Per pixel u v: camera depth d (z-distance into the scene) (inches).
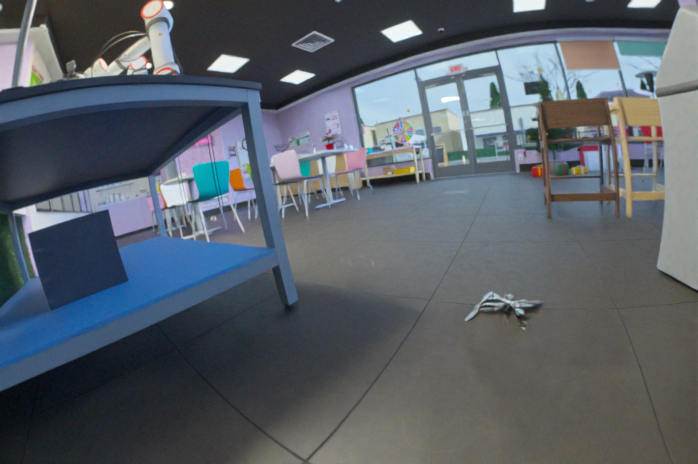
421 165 209.29
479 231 53.13
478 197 93.96
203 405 17.31
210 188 94.60
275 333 28.82
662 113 12.57
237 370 22.36
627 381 8.49
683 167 10.97
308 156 128.69
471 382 16.39
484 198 89.83
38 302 19.06
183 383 20.05
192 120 35.09
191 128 39.11
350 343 25.11
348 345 24.82
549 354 15.84
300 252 62.09
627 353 10.70
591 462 5.26
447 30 149.97
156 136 36.78
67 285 19.36
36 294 22.47
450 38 163.05
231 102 27.70
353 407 16.69
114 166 45.71
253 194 274.17
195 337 28.91
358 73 218.57
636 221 32.54
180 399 17.74
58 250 18.77
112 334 16.09
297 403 17.71
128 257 42.75
